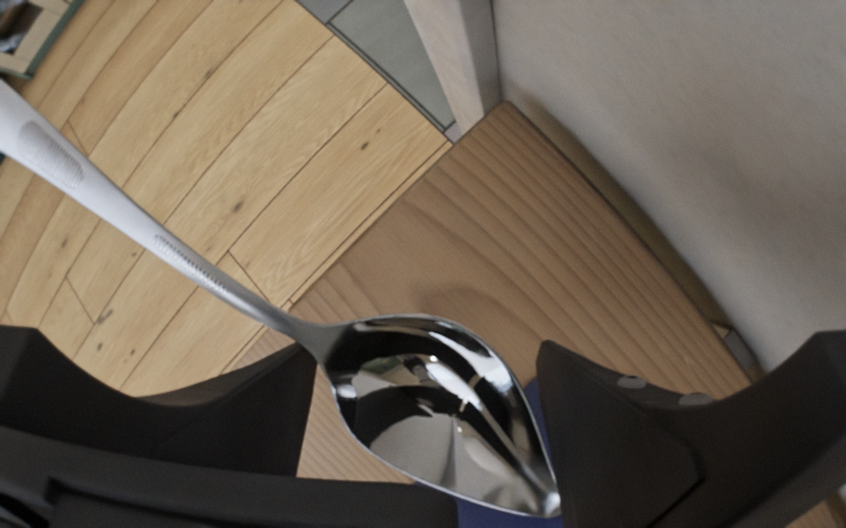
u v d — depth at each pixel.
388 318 0.141
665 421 0.072
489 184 0.288
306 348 0.138
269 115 1.130
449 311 0.296
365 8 1.080
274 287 1.146
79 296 1.259
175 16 1.168
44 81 1.271
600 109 0.224
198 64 1.158
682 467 0.064
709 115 0.141
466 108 0.403
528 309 0.288
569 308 0.284
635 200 0.292
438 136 1.068
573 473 0.115
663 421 0.073
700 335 0.272
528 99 0.315
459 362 0.157
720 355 0.270
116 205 0.118
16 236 1.311
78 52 1.238
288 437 0.124
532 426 0.140
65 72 1.250
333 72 1.099
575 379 0.115
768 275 0.187
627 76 0.171
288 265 1.137
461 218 0.292
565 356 0.126
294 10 1.109
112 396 0.053
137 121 1.198
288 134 1.124
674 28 0.119
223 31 1.143
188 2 1.160
